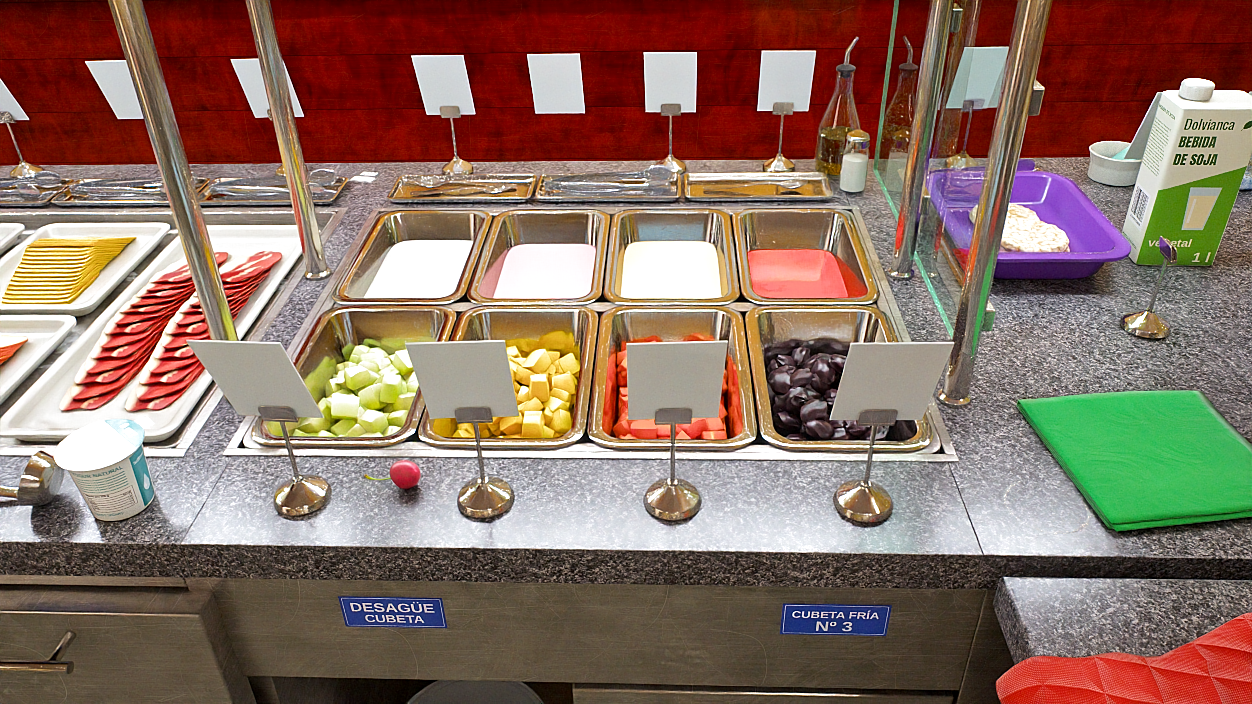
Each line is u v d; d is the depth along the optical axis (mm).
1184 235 1142
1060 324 1060
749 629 910
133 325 1102
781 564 786
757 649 925
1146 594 732
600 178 1407
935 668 929
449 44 2555
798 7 2464
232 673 958
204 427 941
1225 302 1091
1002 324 1063
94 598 910
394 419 999
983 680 935
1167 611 717
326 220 1367
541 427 970
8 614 901
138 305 1129
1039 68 2521
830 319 1095
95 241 1263
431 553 797
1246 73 2504
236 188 1396
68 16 2560
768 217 1319
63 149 2770
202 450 911
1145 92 2543
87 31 2580
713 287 1227
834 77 2558
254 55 2595
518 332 1122
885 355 702
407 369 1063
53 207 1402
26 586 926
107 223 1364
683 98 1390
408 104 2651
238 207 1385
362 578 817
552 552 790
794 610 893
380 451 900
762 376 982
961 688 943
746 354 1018
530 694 1365
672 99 1393
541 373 1059
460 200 1372
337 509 836
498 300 1130
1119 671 665
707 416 782
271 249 1319
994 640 904
